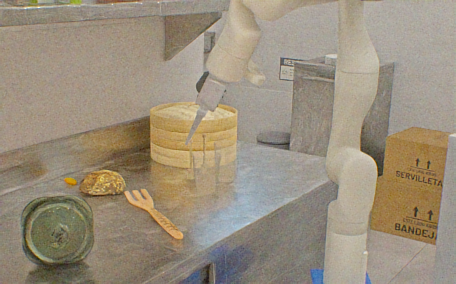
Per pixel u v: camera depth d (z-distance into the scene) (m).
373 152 3.776
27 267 1.193
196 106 1.895
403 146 3.486
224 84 1.240
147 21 1.930
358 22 1.386
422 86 3.786
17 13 1.256
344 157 1.432
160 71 2.019
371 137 3.706
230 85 4.572
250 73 1.255
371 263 3.230
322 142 3.722
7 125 1.581
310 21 4.110
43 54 1.633
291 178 1.730
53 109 1.691
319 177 1.743
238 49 1.190
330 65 3.630
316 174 1.768
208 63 1.231
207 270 1.416
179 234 1.324
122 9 1.489
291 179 1.722
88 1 1.540
